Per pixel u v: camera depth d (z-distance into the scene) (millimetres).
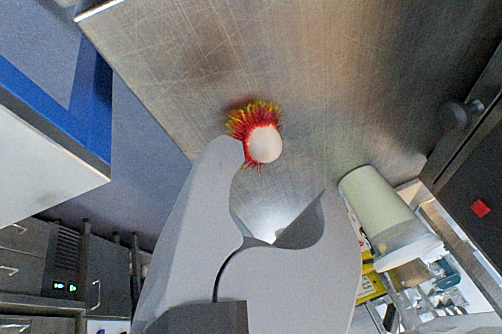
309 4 167
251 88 204
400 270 1024
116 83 1102
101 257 1641
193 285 77
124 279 1763
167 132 212
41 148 165
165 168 1620
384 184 355
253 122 213
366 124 295
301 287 94
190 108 200
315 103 241
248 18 161
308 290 94
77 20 134
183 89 186
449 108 270
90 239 1614
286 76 206
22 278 1168
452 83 287
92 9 134
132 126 1298
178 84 181
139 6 138
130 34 147
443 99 307
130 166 1509
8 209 197
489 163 289
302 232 147
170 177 1703
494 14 225
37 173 180
